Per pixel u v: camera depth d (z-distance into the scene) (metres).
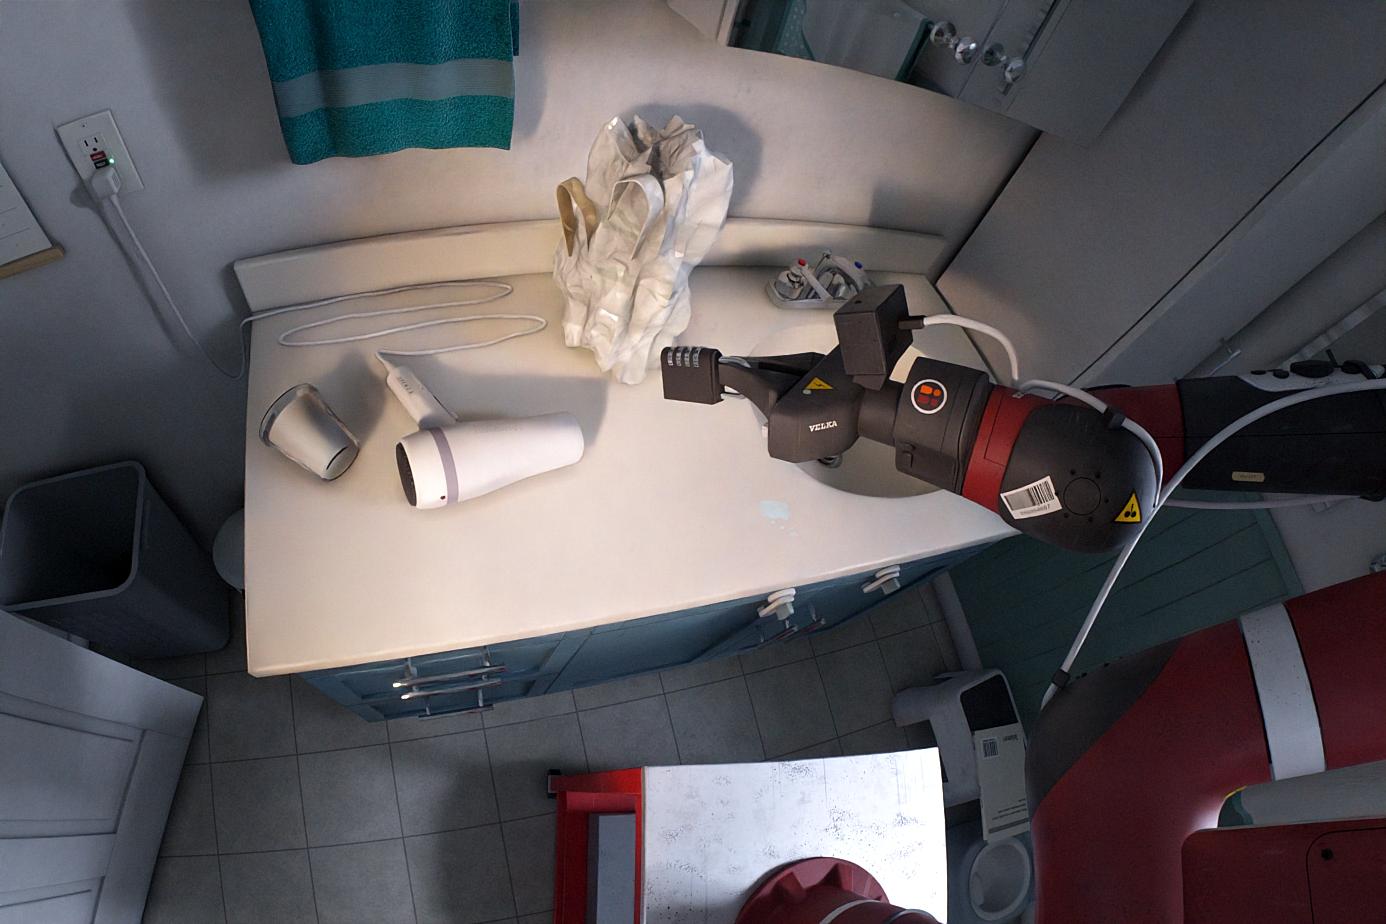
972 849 1.054
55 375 0.820
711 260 0.819
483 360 0.745
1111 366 0.572
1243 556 0.542
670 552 0.637
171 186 0.589
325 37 0.404
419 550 0.639
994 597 1.251
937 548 0.640
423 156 0.628
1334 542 0.361
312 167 0.614
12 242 0.576
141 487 1.018
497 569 0.630
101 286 0.694
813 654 1.425
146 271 0.694
